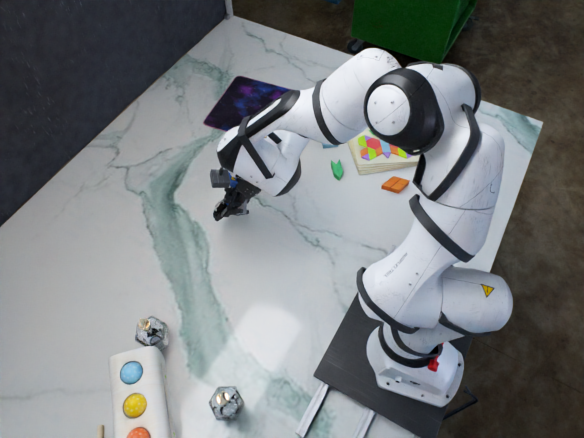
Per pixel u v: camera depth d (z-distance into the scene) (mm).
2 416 994
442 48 2446
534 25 2974
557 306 1888
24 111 1197
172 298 1147
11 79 1124
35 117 1235
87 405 1006
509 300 706
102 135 1465
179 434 971
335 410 993
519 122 1466
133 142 1445
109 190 1340
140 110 1526
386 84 586
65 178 1369
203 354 1067
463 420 1652
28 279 1182
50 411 1000
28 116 1214
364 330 1065
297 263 1196
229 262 1201
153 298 1147
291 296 1144
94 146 1439
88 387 1028
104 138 1458
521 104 2559
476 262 1188
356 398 981
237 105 1528
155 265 1199
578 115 2505
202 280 1173
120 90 1478
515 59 2780
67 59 1241
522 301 1904
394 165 1355
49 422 987
